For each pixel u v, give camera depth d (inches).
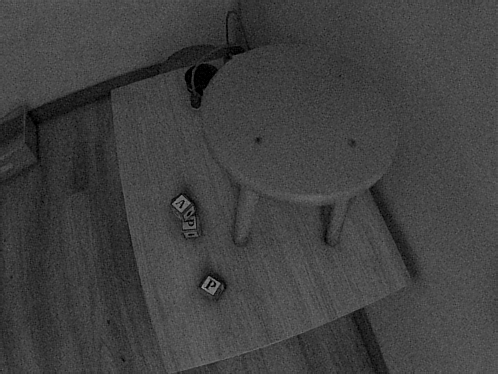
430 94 18.41
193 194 28.10
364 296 24.24
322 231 26.72
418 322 26.13
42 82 49.25
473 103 15.05
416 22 17.14
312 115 18.03
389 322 32.04
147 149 30.13
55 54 46.08
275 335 22.95
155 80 34.21
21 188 49.17
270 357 38.84
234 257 25.69
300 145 17.11
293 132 17.48
